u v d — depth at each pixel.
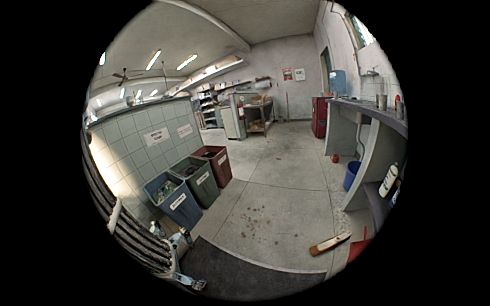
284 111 3.334
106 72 0.897
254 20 1.550
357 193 0.445
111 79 1.326
